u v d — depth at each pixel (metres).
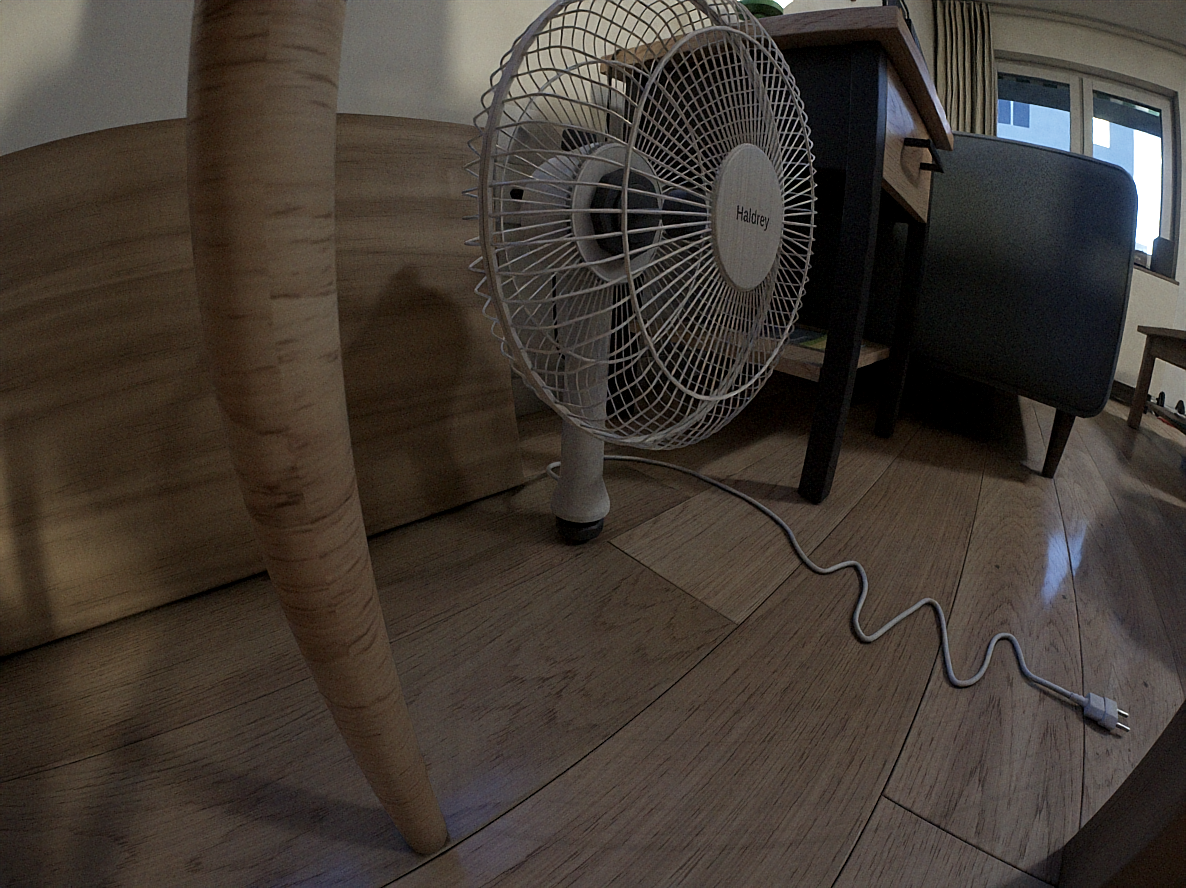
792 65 0.456
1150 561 0.415
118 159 0.227
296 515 0.090
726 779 0.246
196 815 0.165
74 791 0.131
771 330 0.752
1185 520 0.523
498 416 0.531
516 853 0.199
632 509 0.540
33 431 0.205
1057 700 0.257
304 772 0.216
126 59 0.248
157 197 0.262
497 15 0.541
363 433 0.426
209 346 0.072
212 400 0.324
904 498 0.597
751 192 0.271
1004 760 0.223
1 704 0.139
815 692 0.306
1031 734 0.236
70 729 0.165
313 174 0.069
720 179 0.247
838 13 0.366
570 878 0.189
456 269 0.478
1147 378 1.164
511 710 0.287
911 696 0.293
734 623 0.376
